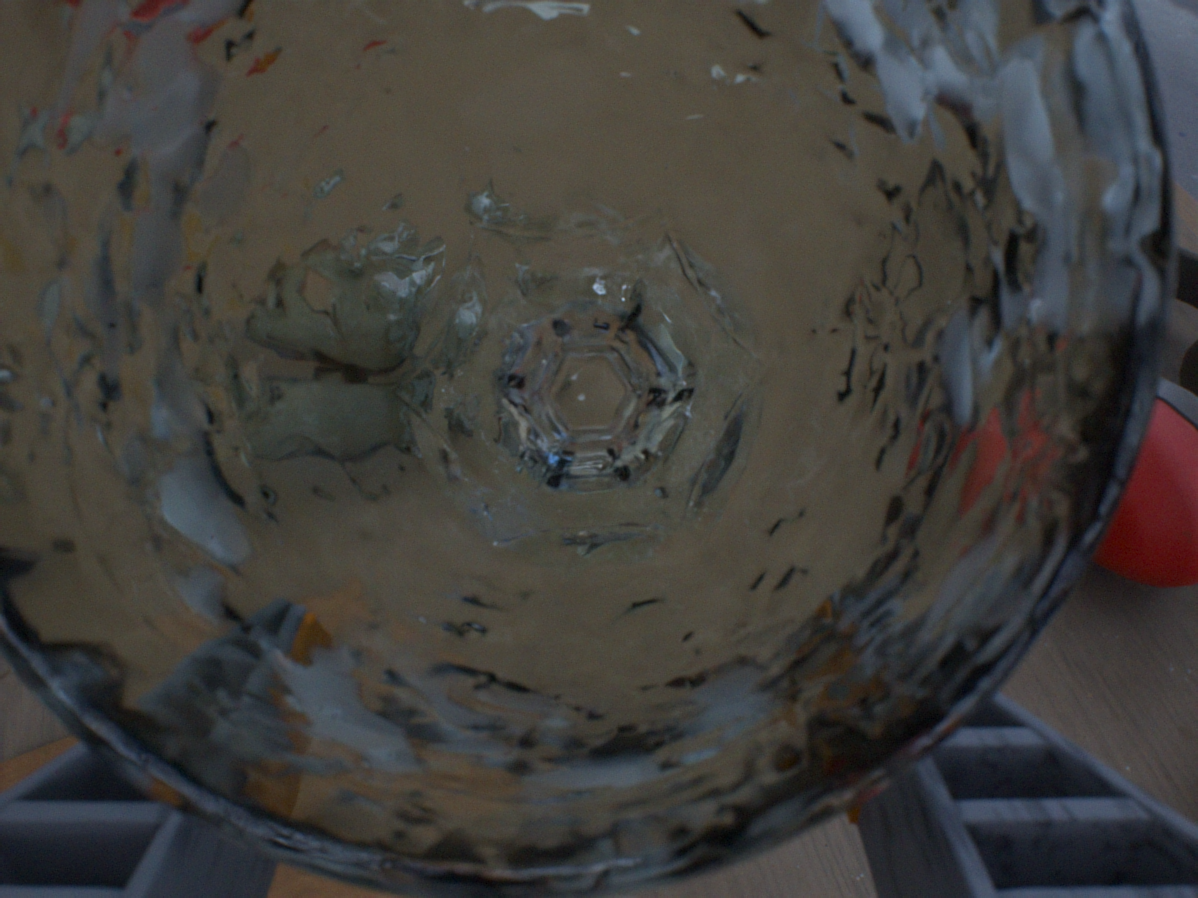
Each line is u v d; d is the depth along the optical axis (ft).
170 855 0.220
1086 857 0.226
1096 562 1.078
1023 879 0.230
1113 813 0.220
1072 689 1.068
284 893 0.960
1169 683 1.067
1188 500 0.960
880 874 0.269
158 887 0.213
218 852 0.246
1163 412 1.004
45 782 0.244
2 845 0.235
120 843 0.233
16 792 0.239
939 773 0.250
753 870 0.972
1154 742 1.030
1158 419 0.999
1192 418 0.989
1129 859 0.226
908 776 0.242
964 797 0.255
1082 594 1.134
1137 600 1.127
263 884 0.277
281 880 0.967
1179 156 5.153
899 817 0.250
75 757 0.252
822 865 0.972
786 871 0.970
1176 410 1.002
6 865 0.238
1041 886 0.231
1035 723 0.251
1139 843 0.223
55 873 0.240
